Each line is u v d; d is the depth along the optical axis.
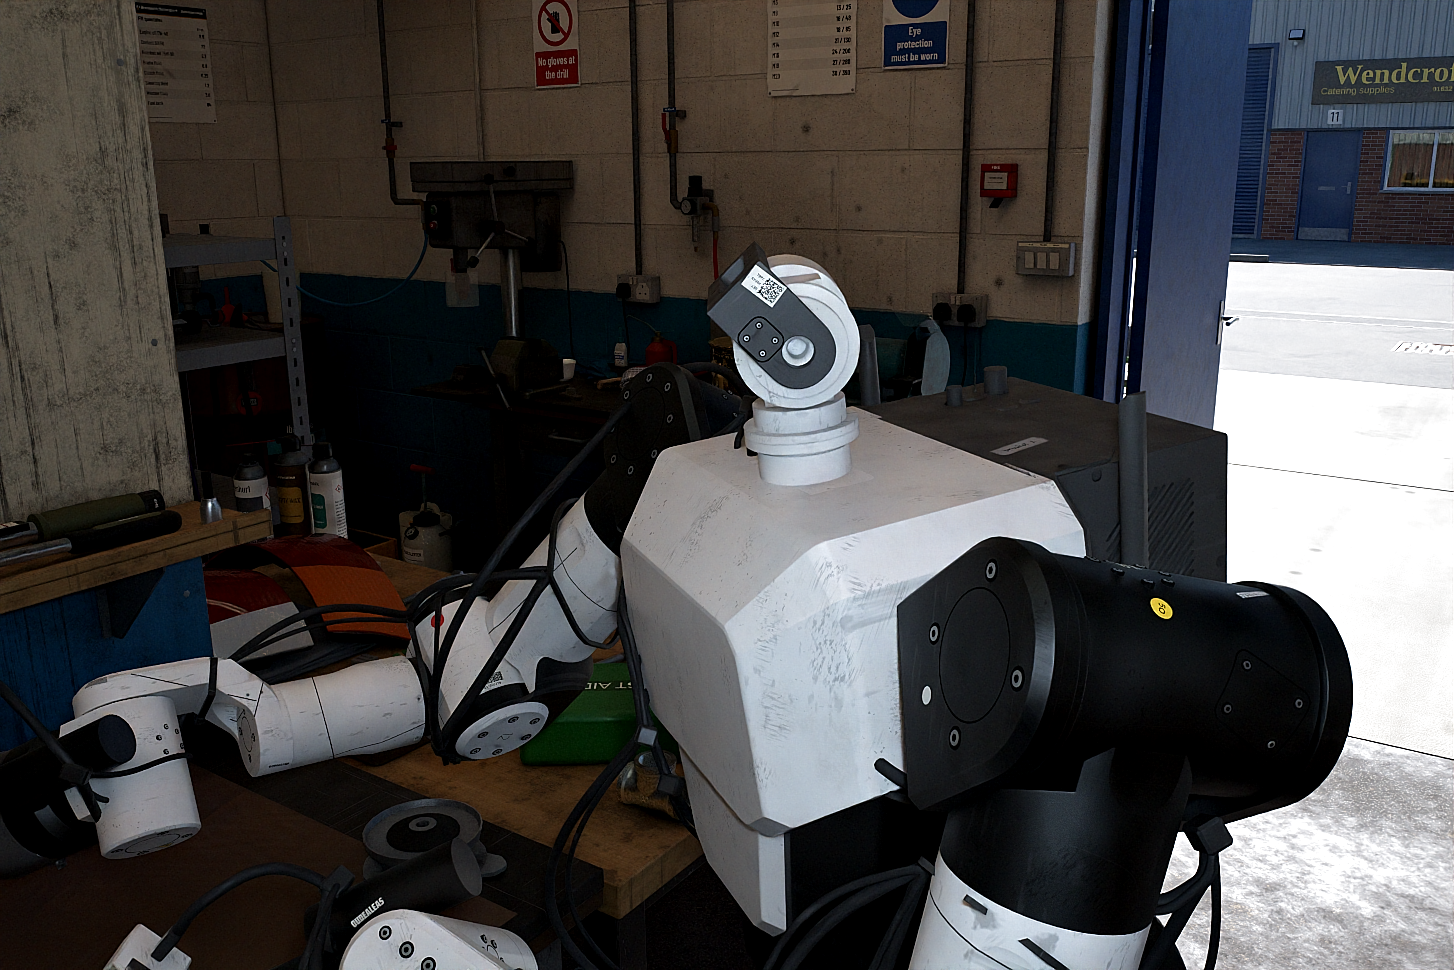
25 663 1.278
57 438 1.274
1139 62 3.188
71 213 1.254
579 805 0.774
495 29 4.127
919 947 0.507
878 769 0.562
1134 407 0.574
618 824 1.318
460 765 1.450
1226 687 0.459
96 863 1.155
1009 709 0.445
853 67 3.408
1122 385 3.417
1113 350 3.340
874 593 0.552
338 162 4.728
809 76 3.491
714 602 0.600
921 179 3.371
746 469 0.686
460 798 1.374
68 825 0.834
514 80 4.126
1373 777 3.107
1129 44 3.099
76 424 1.289
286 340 2.271
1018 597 0.452
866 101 3.413
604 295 4.107
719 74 3.664
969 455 0.662
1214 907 0.506
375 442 4.966
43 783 0.794
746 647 0.572
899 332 3.511
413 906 0.663
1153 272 3.405
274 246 2.224
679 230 3.873
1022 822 0.465
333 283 4.897
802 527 0.584
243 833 1.208
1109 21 3.097
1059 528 0.590
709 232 3.809
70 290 1.264
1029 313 3.279
